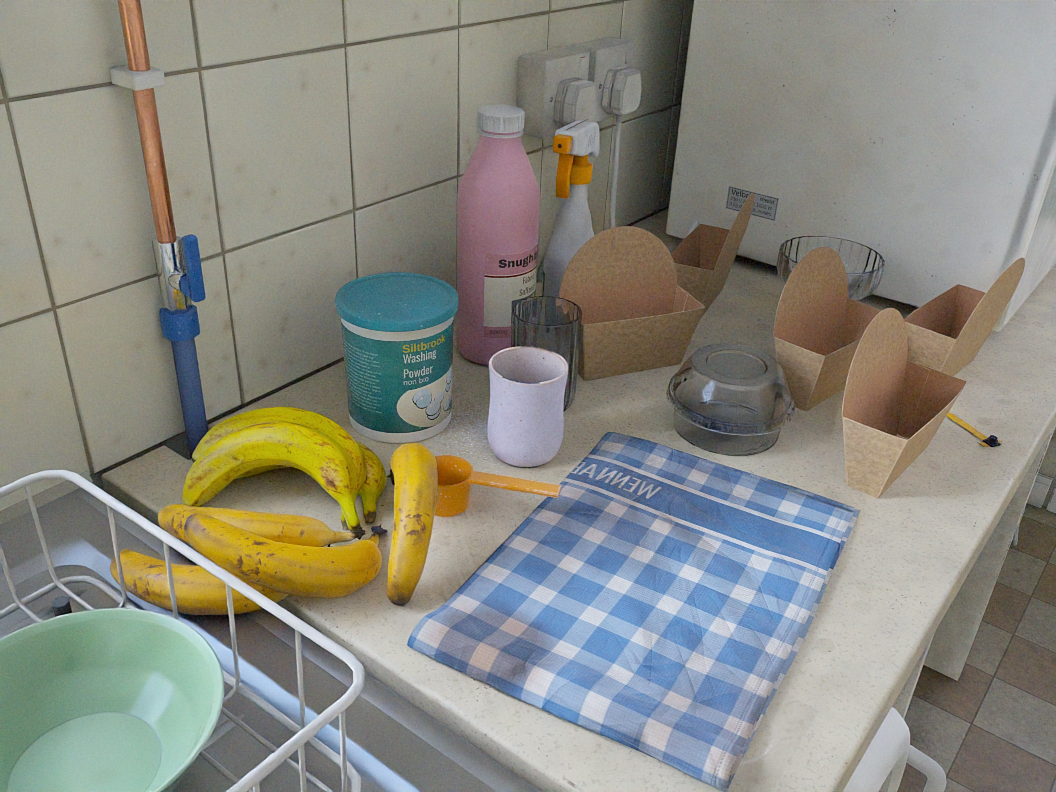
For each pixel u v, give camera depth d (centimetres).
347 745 58.4
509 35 103.6
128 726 56.1
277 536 68.4
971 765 170.4
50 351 73.7
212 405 88.4
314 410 91.3
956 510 81.8
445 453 85.9
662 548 74.8
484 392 95.6
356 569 67.4
